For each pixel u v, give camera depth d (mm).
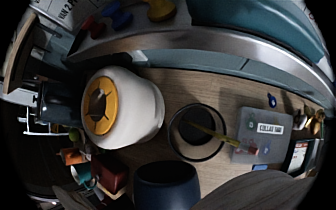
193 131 221
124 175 229
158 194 104
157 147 241
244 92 201
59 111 185
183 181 119
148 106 157
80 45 92
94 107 168
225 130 120
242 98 201
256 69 157
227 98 212
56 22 61
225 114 208
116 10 51
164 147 236
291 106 145
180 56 203
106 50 64
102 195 482
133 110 125
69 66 368
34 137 1167
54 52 194
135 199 118
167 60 233
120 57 183
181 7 54
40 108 124
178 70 255
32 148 773
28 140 789
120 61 193
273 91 174
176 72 255
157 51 199
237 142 91
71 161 264
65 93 207
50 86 161
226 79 218
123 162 262
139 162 248
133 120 126
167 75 261
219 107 215
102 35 75
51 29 84
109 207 158
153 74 273
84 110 145
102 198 479
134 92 131
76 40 86
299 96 132
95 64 322
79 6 57
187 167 184
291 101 146
